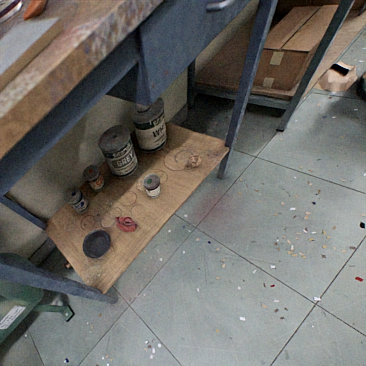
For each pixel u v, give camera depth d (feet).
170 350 2.557
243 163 3.331
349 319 2.101
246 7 3.994
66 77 0.745
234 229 2.921
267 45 2.870
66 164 3.125
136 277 3.143
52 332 3.252
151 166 3.101
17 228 3.164
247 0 1.240
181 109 3.983
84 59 0.753
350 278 2.237
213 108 4.121
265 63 2.984
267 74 3.059
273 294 2.424
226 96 3.575
